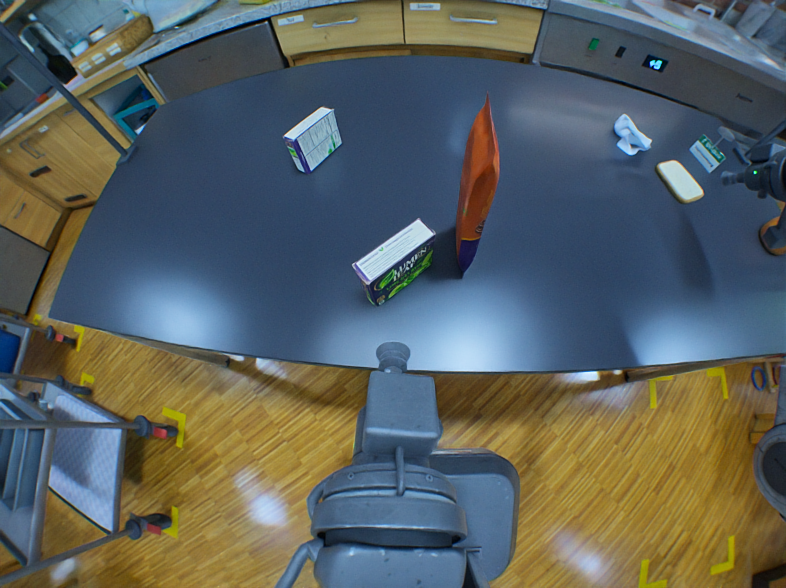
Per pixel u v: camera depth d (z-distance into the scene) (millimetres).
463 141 429
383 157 426
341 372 1064
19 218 1220
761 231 317
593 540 723
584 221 360
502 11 545
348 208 394
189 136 526
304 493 903
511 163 406
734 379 840
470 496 652
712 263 317
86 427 594
